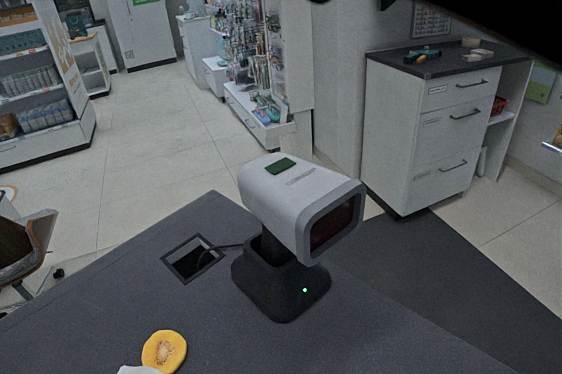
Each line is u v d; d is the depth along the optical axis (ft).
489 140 6.640
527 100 6.364
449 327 4.223
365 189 0.815
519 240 5.374
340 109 6.440
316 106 7.426
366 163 6.445
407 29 5.433
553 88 5.765
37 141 8.933
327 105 6.907
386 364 0.950
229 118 10.708
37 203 7.508
